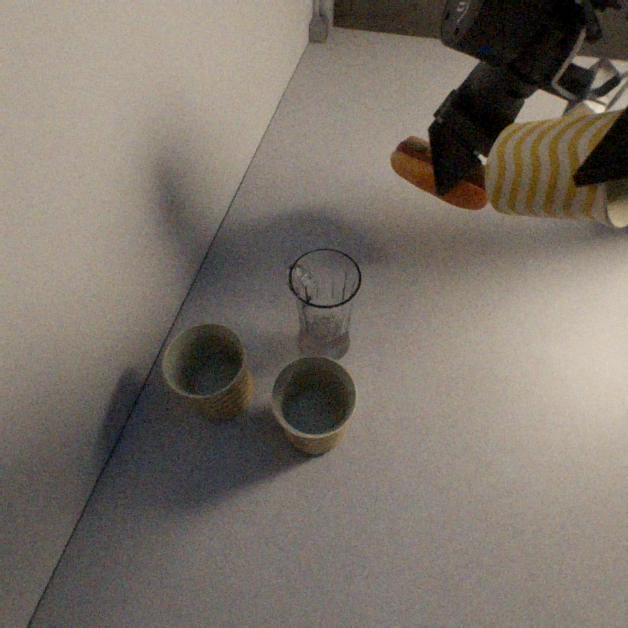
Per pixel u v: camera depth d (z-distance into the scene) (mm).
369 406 512
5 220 291
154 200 467
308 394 508
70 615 405
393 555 431
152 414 507
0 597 359
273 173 725
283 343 556
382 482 467
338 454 483
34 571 395
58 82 311
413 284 605
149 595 413
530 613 406
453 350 551
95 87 348
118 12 356
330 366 440
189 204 549
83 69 332
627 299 591
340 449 485
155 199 469
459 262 625
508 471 473
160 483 467
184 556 430
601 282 606
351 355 547
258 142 758
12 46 271
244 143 693
